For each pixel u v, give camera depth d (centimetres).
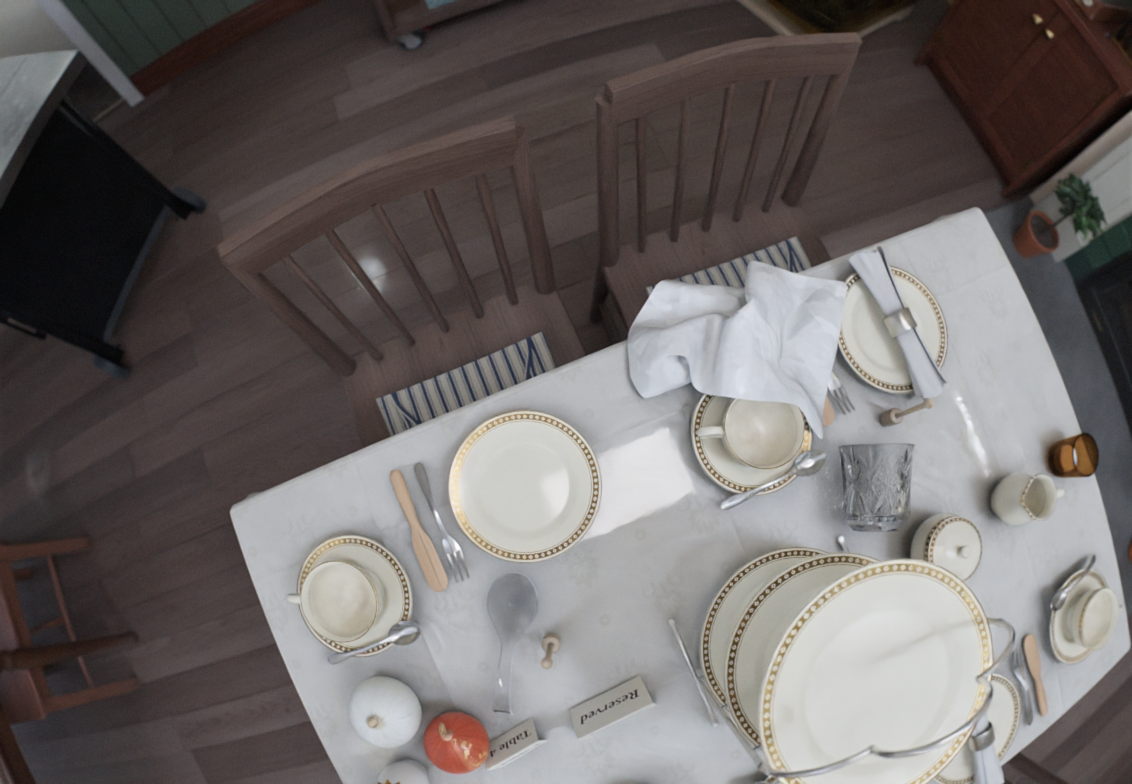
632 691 64.6
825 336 71.5
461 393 100.5
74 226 110.5
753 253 105.6
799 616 41.2
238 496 144.3
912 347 68.9
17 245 93.2
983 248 77.1
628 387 73.1
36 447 145.4
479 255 155.4
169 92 167.4
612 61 166.7
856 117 164.8
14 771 64.7
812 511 70.7
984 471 71.5
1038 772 77.4
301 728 134.2
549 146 161.1
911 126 164.9
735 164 160.7
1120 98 97.8
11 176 66.4
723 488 71.2
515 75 165.6
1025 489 61.9
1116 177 114.7
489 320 105.2
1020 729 65.0
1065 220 142.1
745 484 68.8
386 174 66.0
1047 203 146.8
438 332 104.8
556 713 66.5
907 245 76.8
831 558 53.2
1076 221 125.5
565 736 66.0
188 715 133.4
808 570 53.1
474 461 69.5
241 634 138.2
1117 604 60.9
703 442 69.6
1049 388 73.6
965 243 77.1
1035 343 74.7
